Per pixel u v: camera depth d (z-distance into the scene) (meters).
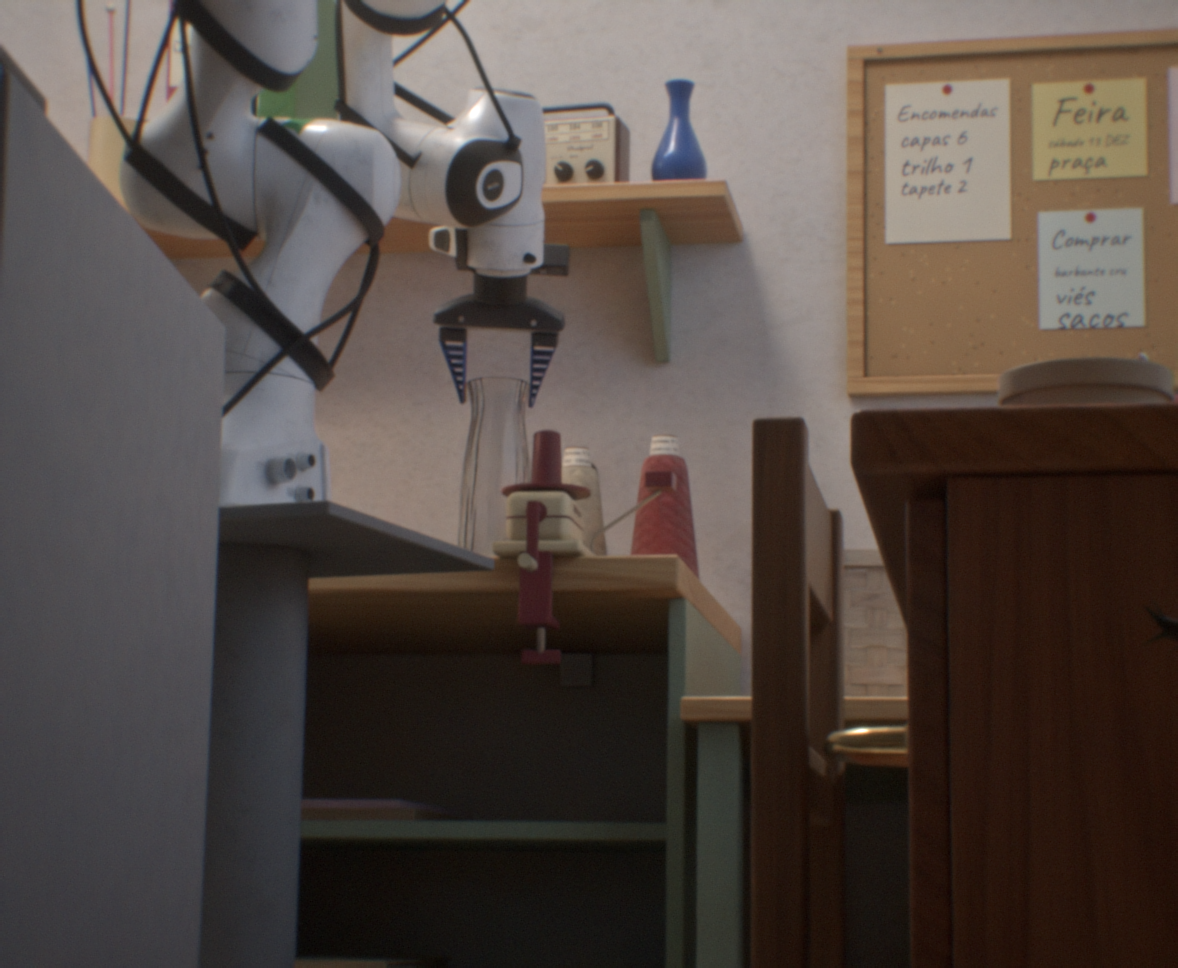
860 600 2.418
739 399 3.041
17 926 0.939
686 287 3.076
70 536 1.008
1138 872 0.991
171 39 3.046
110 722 1.075
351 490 3.104
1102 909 0.991
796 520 1.533
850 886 2.919
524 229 2.512
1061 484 1.022
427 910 2.975
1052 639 1.012
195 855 1.250
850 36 3.096
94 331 1.045
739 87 3.109
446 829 2.553
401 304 3.134
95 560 1.048
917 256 3.019
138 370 1.122
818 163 3.075
